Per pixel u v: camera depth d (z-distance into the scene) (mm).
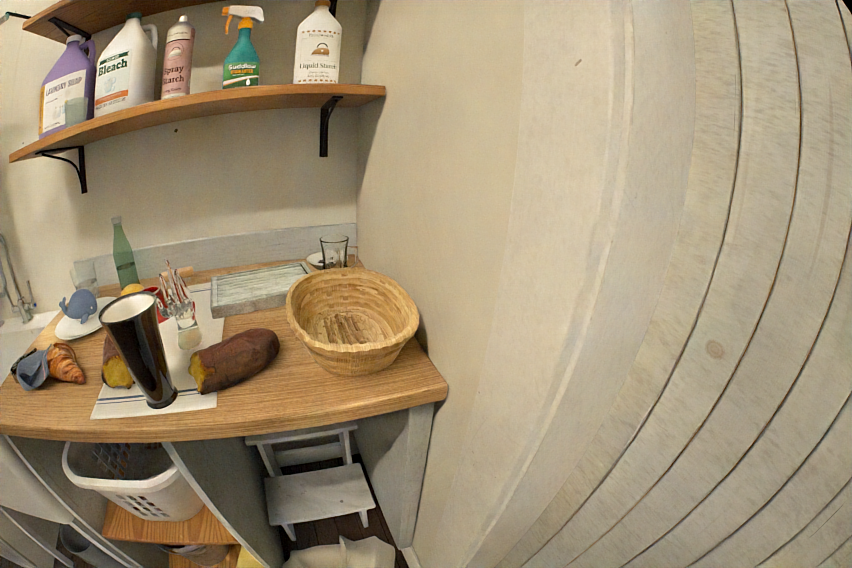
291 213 840
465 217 377
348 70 719
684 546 215
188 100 430
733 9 103
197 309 594
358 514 1053
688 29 140
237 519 546
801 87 77
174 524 513
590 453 405
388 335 554
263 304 610
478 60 293
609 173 176
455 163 379
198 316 570
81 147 491
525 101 225
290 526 898
